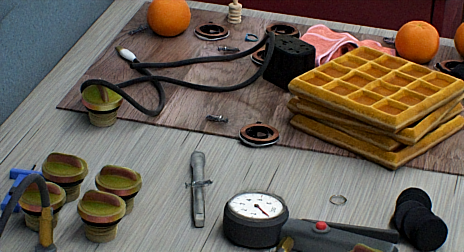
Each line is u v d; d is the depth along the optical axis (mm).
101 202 1480
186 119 1761
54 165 1552
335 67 1771
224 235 1517
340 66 1768
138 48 1956
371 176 1661
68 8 1925
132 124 1747
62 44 1923
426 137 1716
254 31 2038
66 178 1537
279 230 1491
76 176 1541
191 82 1863
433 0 2161
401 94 1708
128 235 1505
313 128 1734
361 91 1704
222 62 1929
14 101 1769
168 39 1991
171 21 1973
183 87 1847
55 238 1490
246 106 1806
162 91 1814
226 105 1805
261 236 1482
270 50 1845
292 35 2015
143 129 1737
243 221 1481
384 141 1674
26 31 1774
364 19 2167
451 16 2389
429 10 2136
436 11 2136
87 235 1492
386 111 1668
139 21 2046
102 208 1473
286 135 1738
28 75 1806
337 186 1633
